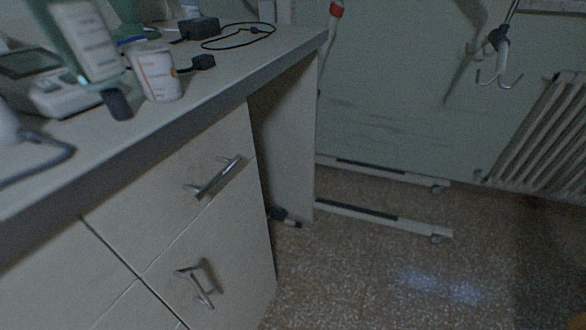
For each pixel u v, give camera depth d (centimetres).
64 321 27.6
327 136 176.9
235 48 58.6
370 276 123.9
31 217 21.6
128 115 31.5
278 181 132.9
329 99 158.2
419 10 116.0
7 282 22.1
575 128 118.2
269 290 97.2
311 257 131.2
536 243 140.8
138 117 32.4
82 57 25.2
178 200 39.0
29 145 27.2
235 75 44.9
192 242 45.0
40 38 56.7
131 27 61.0
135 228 33.0
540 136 124.9
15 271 22.4
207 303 47.9
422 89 137.8
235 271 64.6
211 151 43.4
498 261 131.7
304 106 99.0
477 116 138.3
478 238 142.6
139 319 37.8
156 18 80.3
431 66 129.3
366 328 106.3
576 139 123.7
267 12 103.3
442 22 116.3
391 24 122.8
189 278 40.7
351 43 133.6
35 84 29.5
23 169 24.1
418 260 131.2
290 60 60.2
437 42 121.9
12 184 22.5
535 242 141.3
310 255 132.1
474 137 146.3
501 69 78.6
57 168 24.4
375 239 140.6
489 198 167.4
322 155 188.5
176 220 39.8
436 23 117.2
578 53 109.2
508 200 165.8
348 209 140.1
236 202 56.0
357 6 122.2
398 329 106.2
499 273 126.6
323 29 77.2
